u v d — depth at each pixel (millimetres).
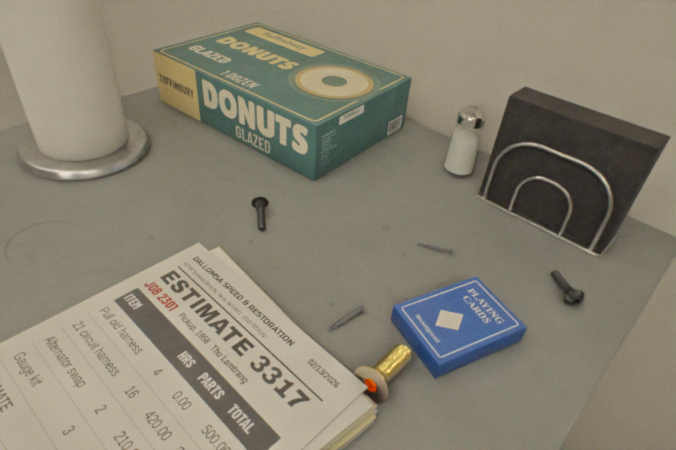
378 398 368
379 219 551
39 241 486
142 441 326
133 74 1346
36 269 458
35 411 338
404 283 476
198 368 371
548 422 373
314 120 563
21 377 356
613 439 764
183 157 621
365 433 356
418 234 535
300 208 556
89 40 517
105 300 415
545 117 507
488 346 405
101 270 462
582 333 443
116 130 588
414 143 690
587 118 490
